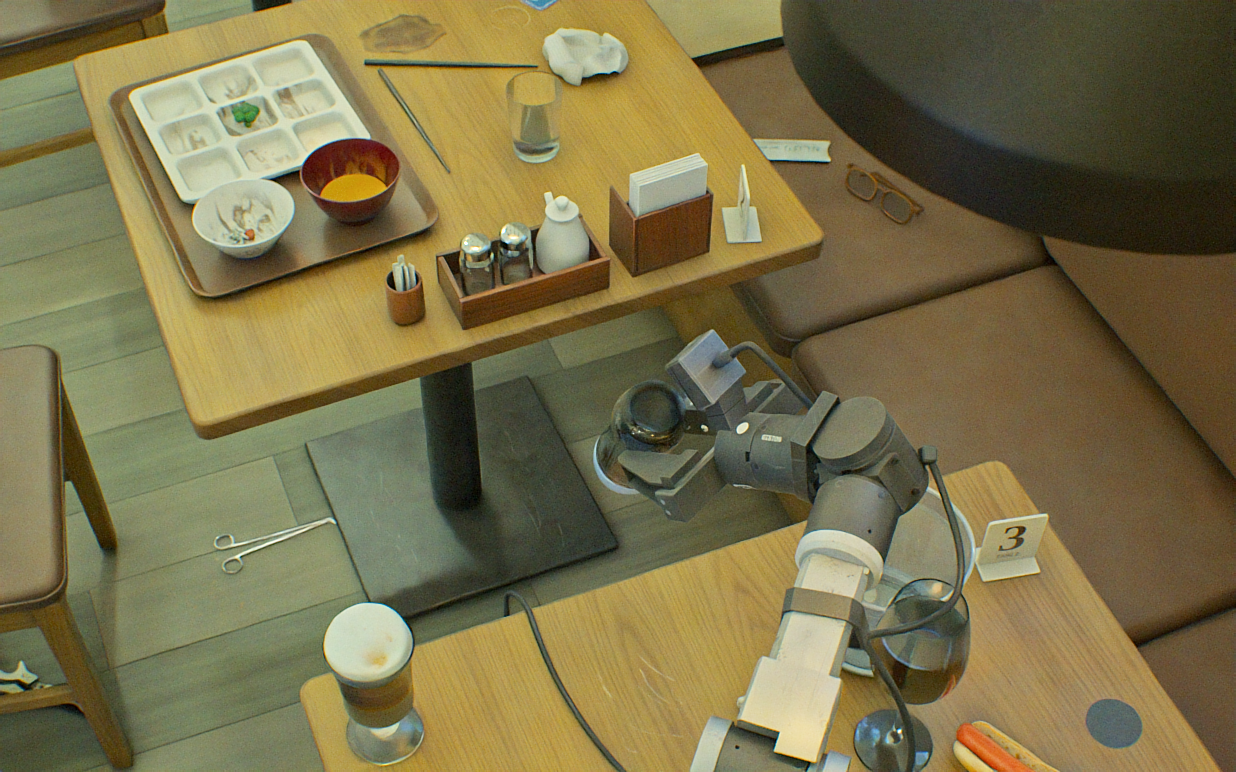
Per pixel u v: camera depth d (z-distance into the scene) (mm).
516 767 1472
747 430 1217
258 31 2191
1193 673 1875
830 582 1077
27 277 2899
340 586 2470
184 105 2068
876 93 696
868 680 1536
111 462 2622
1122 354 2212
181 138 2025
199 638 2404
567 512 2546
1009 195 675
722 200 1975
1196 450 2100
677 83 2124
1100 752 1485
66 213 3011
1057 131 653
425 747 1484
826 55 719
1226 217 661
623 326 2834
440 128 2059
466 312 1808
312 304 1853
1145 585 1958
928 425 2118
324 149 1926
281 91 2070
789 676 1031
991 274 2329
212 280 1867
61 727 2300
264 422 1769
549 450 2627
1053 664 1548
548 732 1496
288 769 2264
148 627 2415
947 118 673
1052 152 656
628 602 1592
